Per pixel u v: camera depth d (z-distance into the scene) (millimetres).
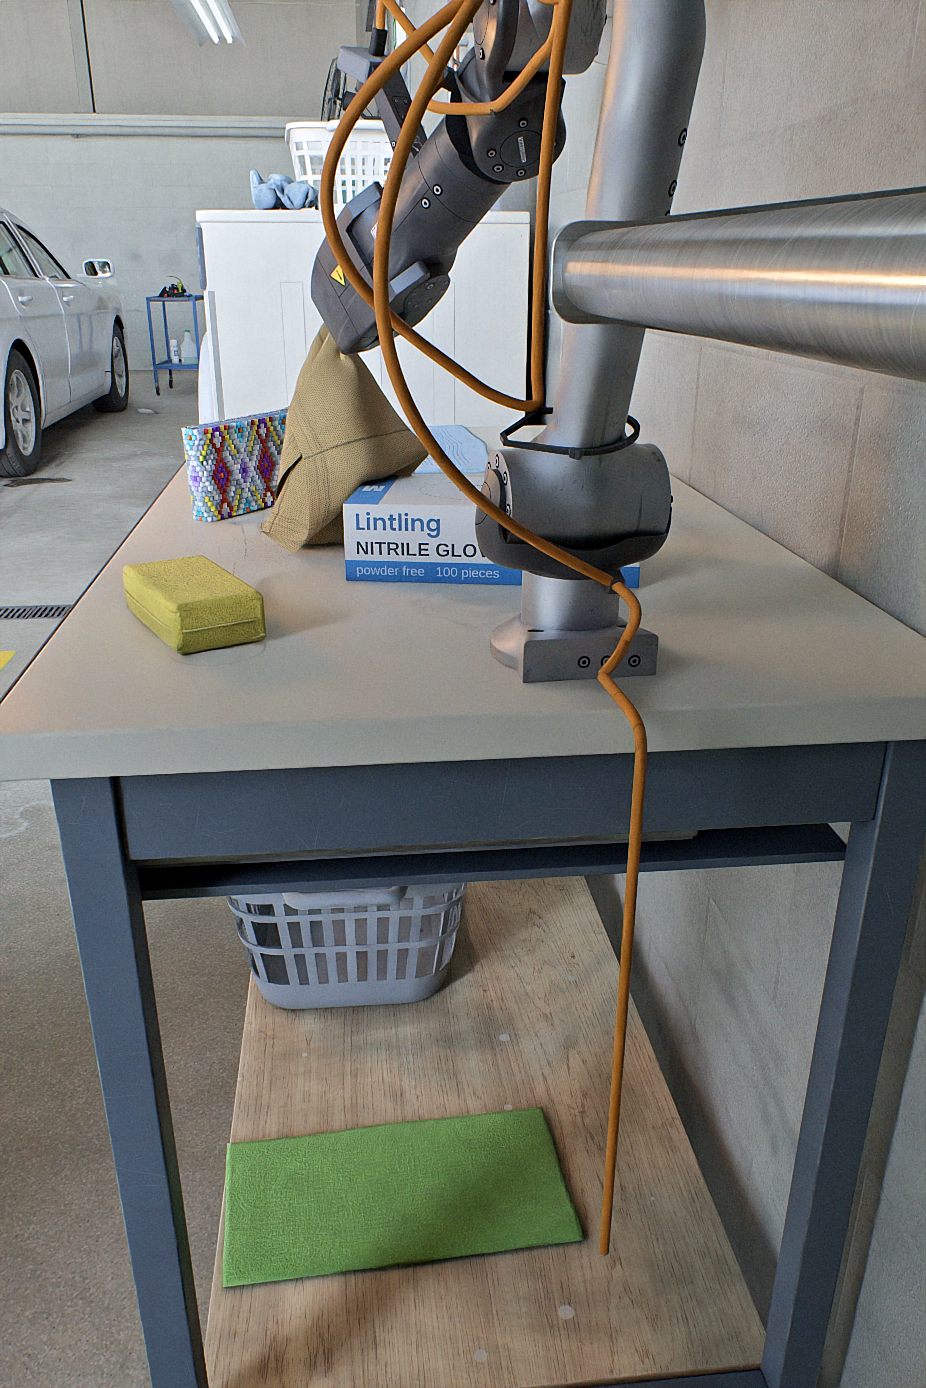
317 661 695
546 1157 1156
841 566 881
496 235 1928
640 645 662
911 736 650
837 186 861
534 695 641
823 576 884
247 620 715
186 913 1926
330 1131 1204
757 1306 1147
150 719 606
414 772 649
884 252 177
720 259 253
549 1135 1185
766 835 766
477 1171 1140
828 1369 970
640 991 1587
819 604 812
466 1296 1012
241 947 1831
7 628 3421
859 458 843
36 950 1822
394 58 495
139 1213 758
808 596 831
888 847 704
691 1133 1361
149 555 945
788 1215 873
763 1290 1127
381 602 815
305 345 1965
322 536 965
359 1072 1292
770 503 1023
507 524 596
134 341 11471
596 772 663
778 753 672
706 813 683
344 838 662
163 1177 747
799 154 930
